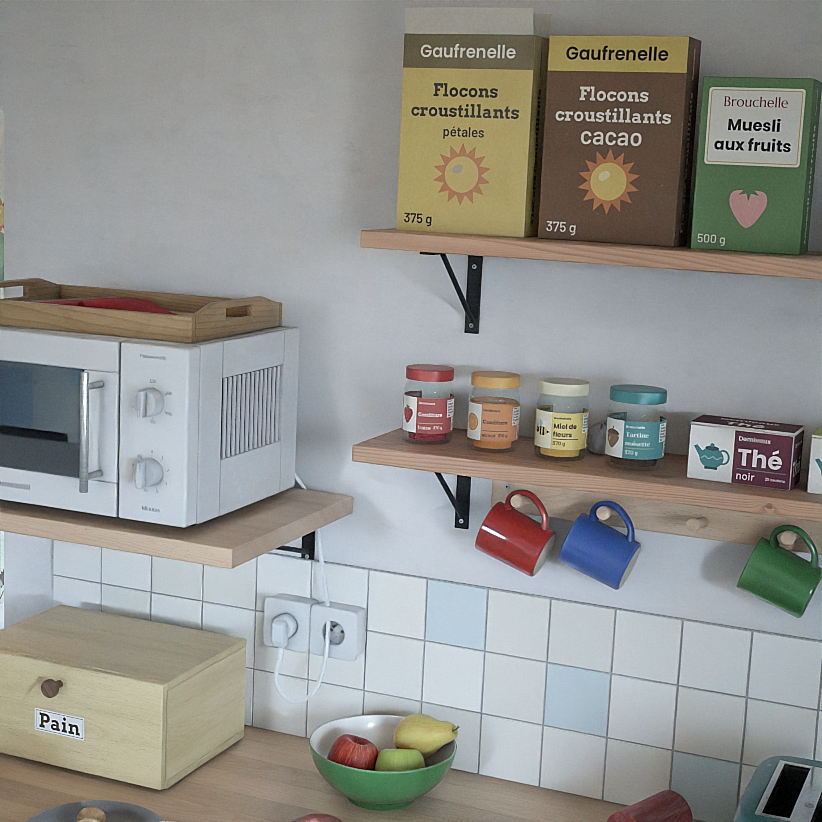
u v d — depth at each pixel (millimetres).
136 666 2241
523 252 1959
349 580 2365
